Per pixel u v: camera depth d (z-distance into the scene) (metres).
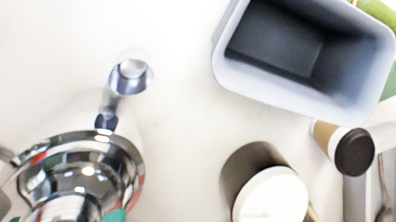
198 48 0.400
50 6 0.321
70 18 0.330
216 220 0.425
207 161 0.414
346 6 0.353
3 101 0.306
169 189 0.391
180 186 0.398
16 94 0.311
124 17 0.356
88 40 0.340
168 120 0.386
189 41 0.394
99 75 0.346
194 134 0.403
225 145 0.426
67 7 0.329
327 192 0.521
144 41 0.368
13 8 0.307
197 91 0.402
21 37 0.311
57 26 0.325
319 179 0.511
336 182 0.530
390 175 0.594
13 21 0.307
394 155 0.593
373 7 0.491
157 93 0.378
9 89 0.308
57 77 0.327
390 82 0.541
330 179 0.523
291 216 0.354
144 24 0.367
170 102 0.386
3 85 0.306
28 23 0.313
